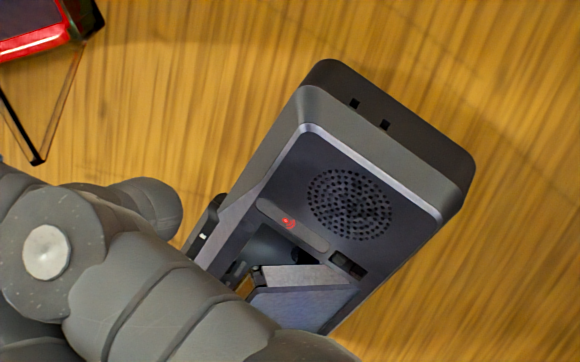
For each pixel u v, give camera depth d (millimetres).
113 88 268
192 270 134
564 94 201
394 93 223
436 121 223
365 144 213
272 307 238
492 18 197
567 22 188
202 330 124
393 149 213
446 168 216
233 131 258
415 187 213
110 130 282
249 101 247
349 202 223
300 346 123
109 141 286
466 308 263
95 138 288
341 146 213
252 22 228
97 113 279
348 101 214
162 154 278
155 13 241
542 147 213
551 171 217
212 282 135
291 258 263
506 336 263
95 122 283
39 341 148
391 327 284
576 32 189
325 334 263
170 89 258
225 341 123
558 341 255
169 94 259
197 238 269
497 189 228
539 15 190
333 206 226
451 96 216
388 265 231
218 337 123
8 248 138
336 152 214
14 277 136
